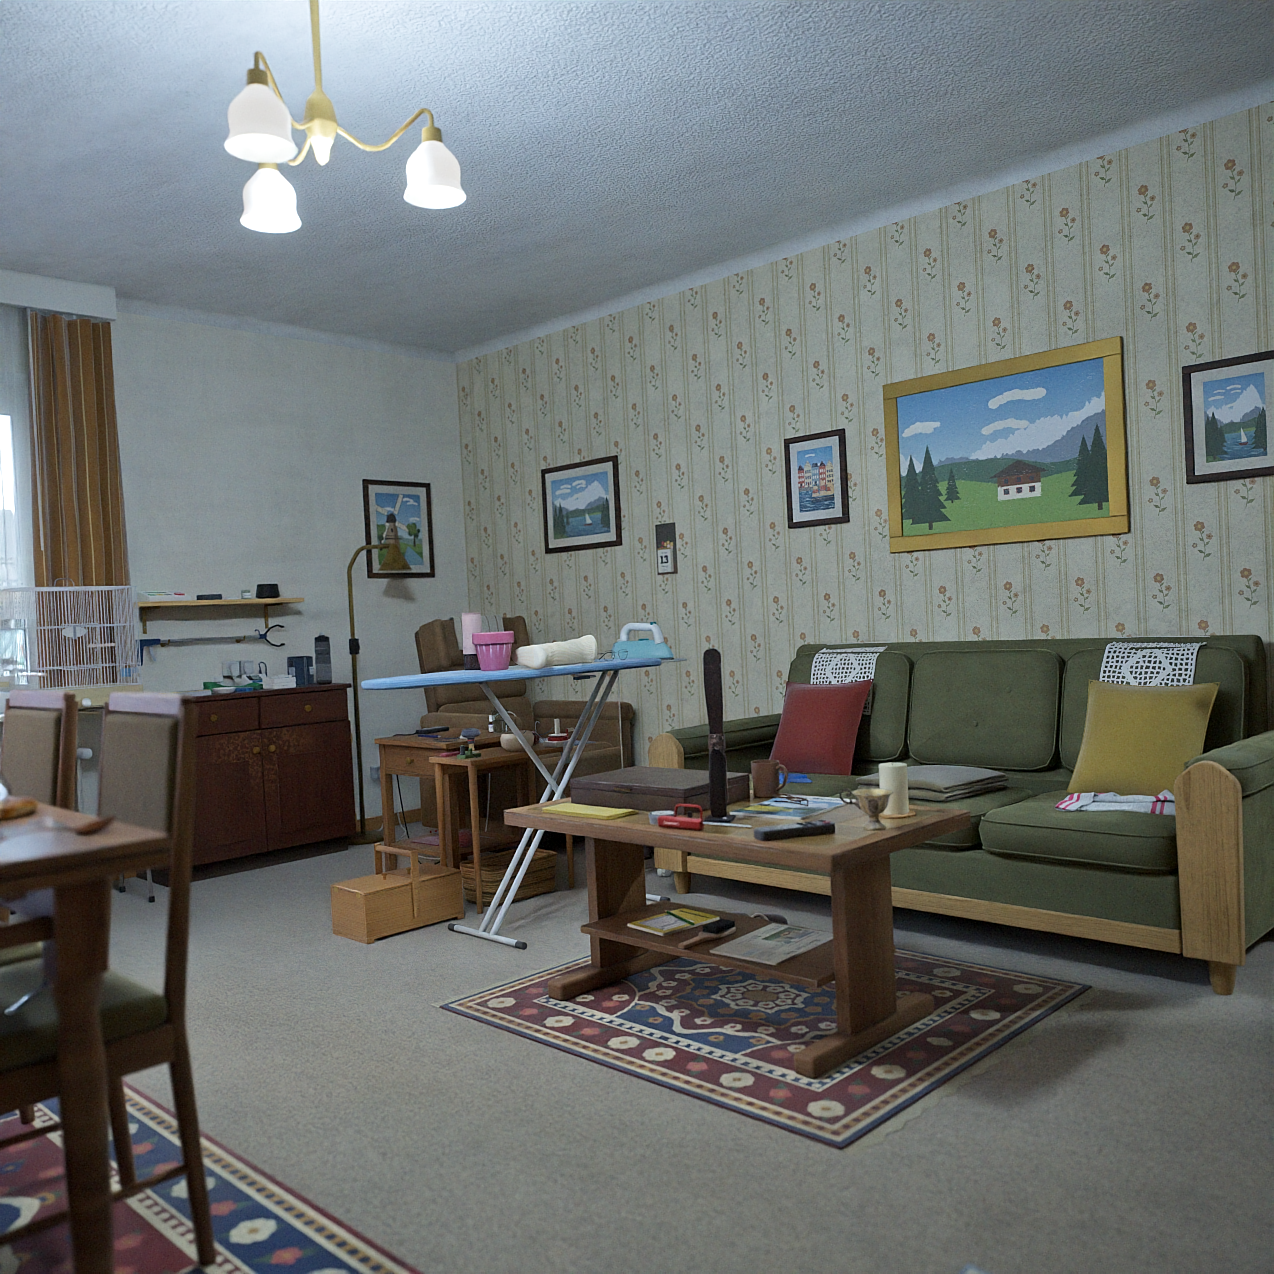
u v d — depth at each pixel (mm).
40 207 3939
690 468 5162
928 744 4064
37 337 4612
